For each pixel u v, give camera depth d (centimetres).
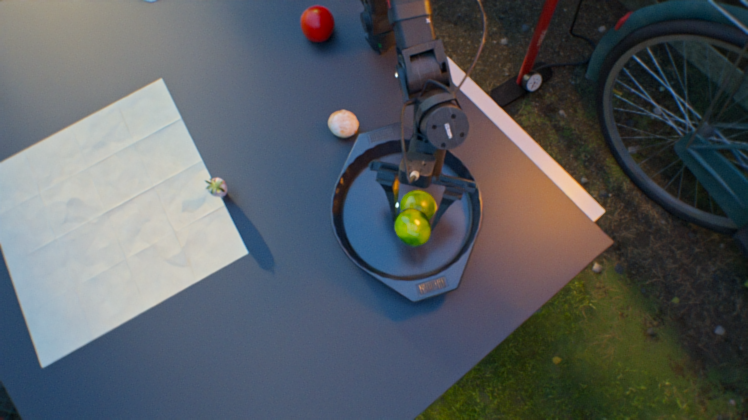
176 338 95.1
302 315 94.8
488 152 101.7
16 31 117.6
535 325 170.4
